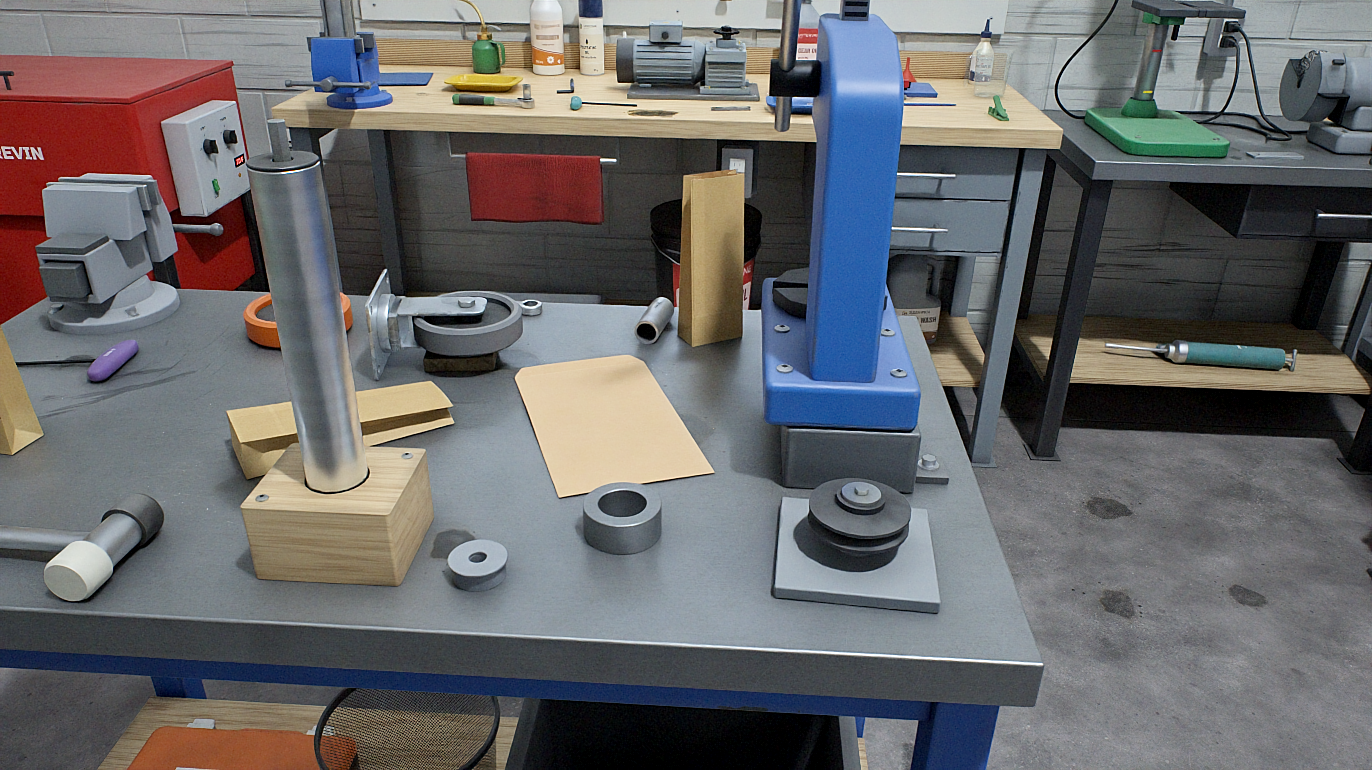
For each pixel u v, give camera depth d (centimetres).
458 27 276.7
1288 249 290.4
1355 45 264.2
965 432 279.6
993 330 247.1
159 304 126.3
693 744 139.2
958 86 263.0
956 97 249.8
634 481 93.6
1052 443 265.6
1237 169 225.7
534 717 128.4
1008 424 284.0
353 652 76.6
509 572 81.6
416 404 101.5
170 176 246.8
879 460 91.2
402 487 80.0
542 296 294.3
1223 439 278.0
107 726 180.1
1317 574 224.3
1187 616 211.0
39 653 84.4
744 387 111.6
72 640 77.9
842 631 75.8
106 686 188.9
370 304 108.3
